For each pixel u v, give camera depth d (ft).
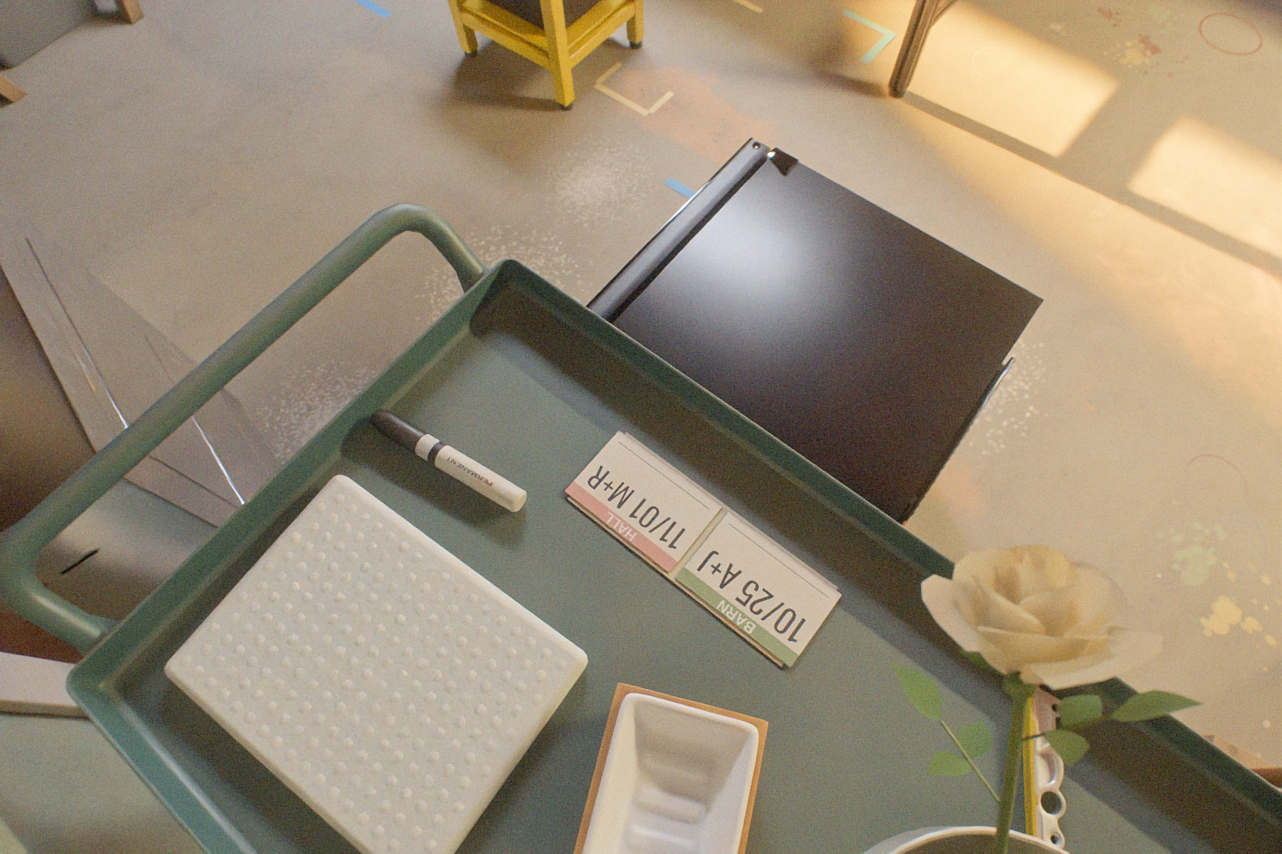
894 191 5.510
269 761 1.513
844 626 1.664
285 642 1.608
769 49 6.138
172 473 2.684
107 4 6.522
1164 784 1.524
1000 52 6.107
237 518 1.688
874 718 1.585
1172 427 4.715
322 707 1.553
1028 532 4.449
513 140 5.758
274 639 1.611
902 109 5.848
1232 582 4.311
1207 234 5.331
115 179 5.672
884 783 1.534
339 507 1.731
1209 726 3.997
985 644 0.792
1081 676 0.724
